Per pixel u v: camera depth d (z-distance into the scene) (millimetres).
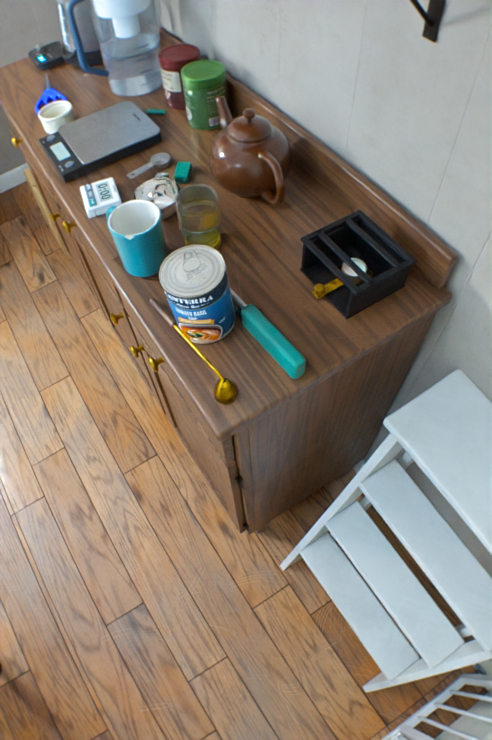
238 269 778
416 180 703
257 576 1382
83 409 1659
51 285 1937
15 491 1521
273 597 1353
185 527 1456
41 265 1995
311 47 730
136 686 1244
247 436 739
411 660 1093
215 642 1298
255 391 671
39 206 1999
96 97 1064
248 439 752
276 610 1335
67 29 1074
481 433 781
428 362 920
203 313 644
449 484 742
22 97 1091
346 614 1152
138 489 1517
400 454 1221
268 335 667
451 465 756
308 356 696
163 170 910
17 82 1134
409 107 635
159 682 1249
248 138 758
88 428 1623
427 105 607
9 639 1302
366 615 1149
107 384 1703
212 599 1354
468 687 1212
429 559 858
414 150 673
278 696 1226
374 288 696
